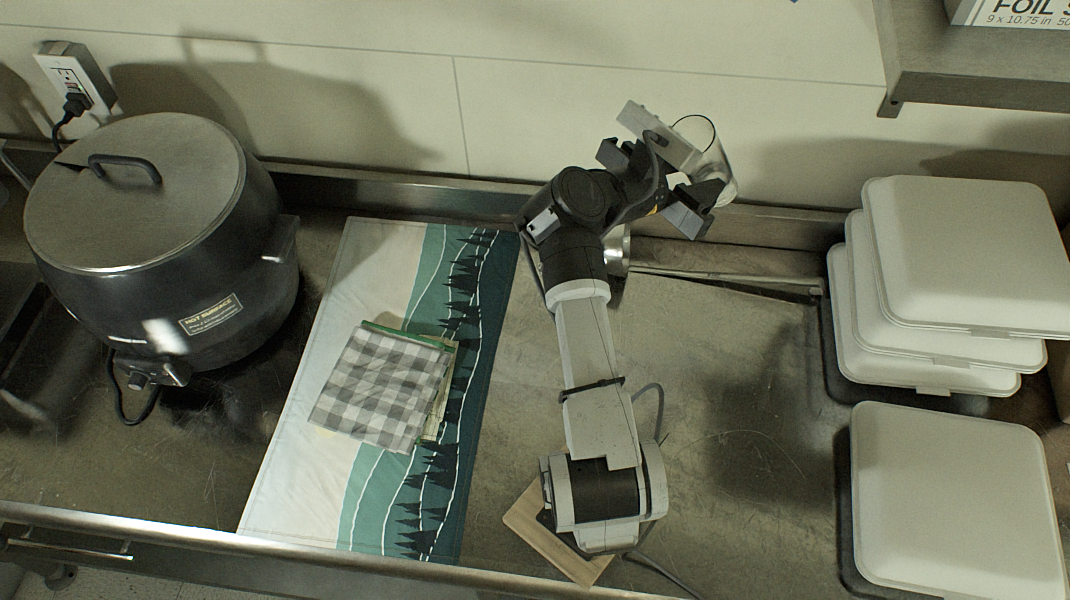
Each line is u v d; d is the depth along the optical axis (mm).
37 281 1253
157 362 1061
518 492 1047
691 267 1251
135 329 1002
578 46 1034
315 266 1277
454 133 1206
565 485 603
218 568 1630
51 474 1084
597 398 625
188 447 1100
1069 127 1026
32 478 1081
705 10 960
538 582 981
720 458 1066
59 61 1149
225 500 1054
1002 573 894
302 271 1272
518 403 1123
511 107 1143
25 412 1140
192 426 1119
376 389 1123
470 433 1097
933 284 939
